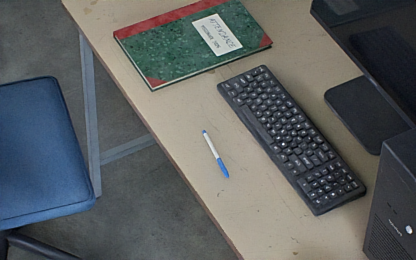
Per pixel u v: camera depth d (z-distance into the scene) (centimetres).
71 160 318.2
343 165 276.8
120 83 295.3
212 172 277.8
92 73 330.5
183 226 363.0
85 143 383.4
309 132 283.1
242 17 308.4
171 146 282.6
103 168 376.9
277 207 271.7
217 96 293.3
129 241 359.0
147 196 370.1
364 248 261.3
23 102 330.1
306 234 267.0
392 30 267.6
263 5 314.5
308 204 270.9
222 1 312.1
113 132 386.6
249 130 285.5
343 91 293.6
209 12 309.4
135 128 387.9
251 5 314.4
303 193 272.7
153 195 370.4
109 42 304.4
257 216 269.9
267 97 290.2
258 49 303.3
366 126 286.4
